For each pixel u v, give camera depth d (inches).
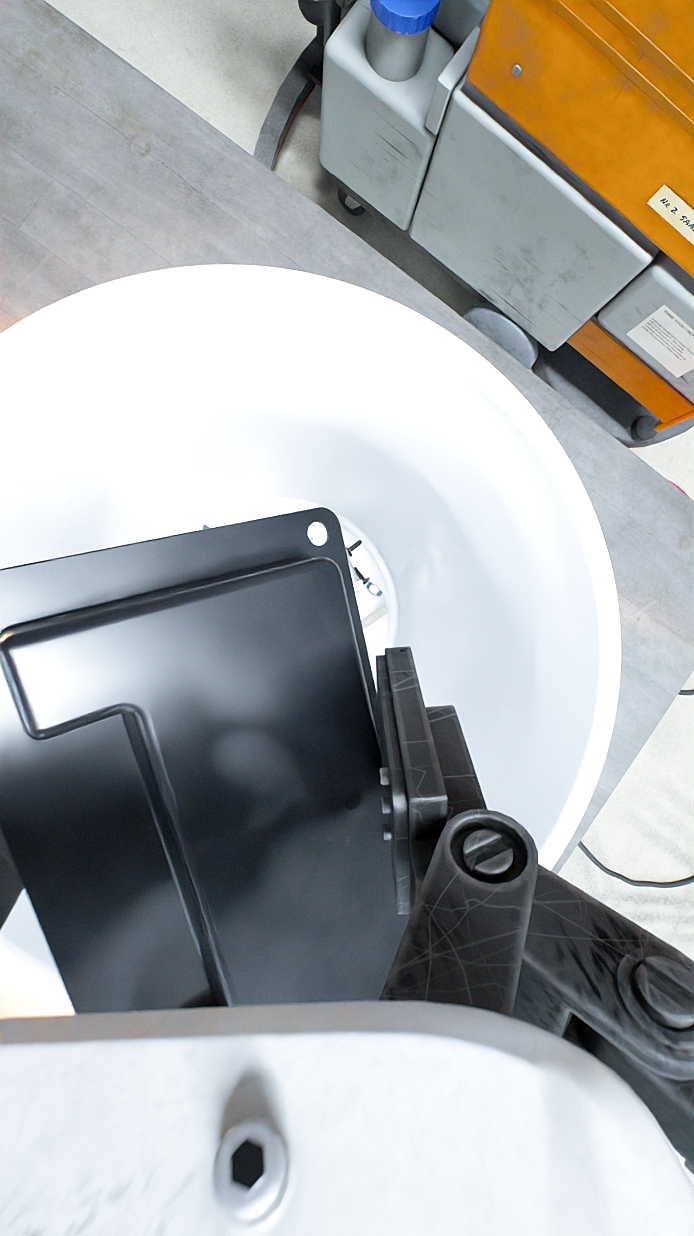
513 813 9.43
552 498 8.31
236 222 20.66
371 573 21.93
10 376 7.27
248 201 20.65
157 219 20.33
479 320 43.78
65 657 2.99
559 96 25.64
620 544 23.31
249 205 20.67
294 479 18.21
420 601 18.55
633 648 23.71
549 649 9.79
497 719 11.47
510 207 32.86
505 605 11.55
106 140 19.93
